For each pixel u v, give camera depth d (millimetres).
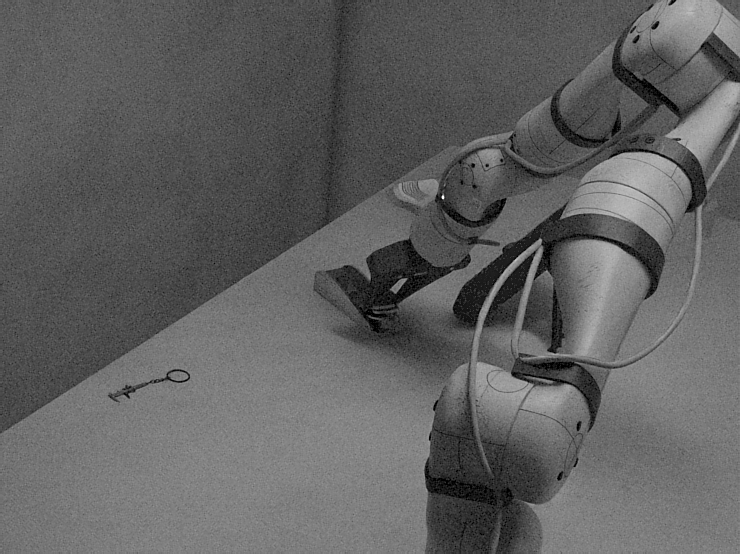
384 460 1564
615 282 1111
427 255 1654
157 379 1672
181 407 1627
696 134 1211
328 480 1521
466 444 1055
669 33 1230
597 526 1486
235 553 1397
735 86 1238
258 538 1421
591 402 1072
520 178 1517
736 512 1529
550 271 1190
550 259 1171
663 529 1491
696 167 1186
